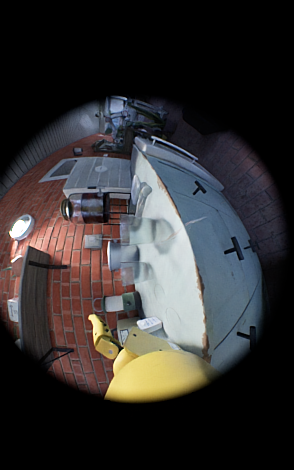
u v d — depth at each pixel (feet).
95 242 1.699
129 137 3.453
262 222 0.897
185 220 0.416
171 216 0.481
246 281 0.495
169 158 1.066
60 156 3.068
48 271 1.278
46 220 1.610
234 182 1.285
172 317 0.460
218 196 1.275
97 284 1.487
